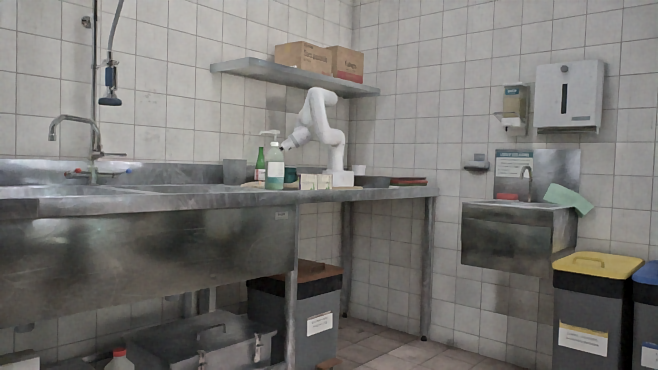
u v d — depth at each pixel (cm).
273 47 272.4
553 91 229.0
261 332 194.0
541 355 245.4
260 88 266.7
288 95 282.9
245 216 176.9
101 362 207.8
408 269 296.5
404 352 266.5
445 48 279.2
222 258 170.1
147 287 149.3
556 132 232.9
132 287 145.6
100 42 200.9
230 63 230.4
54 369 185.1
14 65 178.0
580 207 225.0
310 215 302.2
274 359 219.4
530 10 247.8
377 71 310.6
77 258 133.2
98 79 201.0
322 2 300.8
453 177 276.5
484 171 264.4
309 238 302.6
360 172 302.2
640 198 217.0
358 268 321.8
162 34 221.5
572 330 189.7
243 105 258.5
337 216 322.1
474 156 267.7
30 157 183.5
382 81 308.2
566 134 237.0
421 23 289.4
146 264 148.6
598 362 184.1
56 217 128.7
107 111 204.4
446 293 279.8
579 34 232.9
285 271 193.7
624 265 191.6
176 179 228.9
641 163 216.6
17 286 122.6
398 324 301.5
